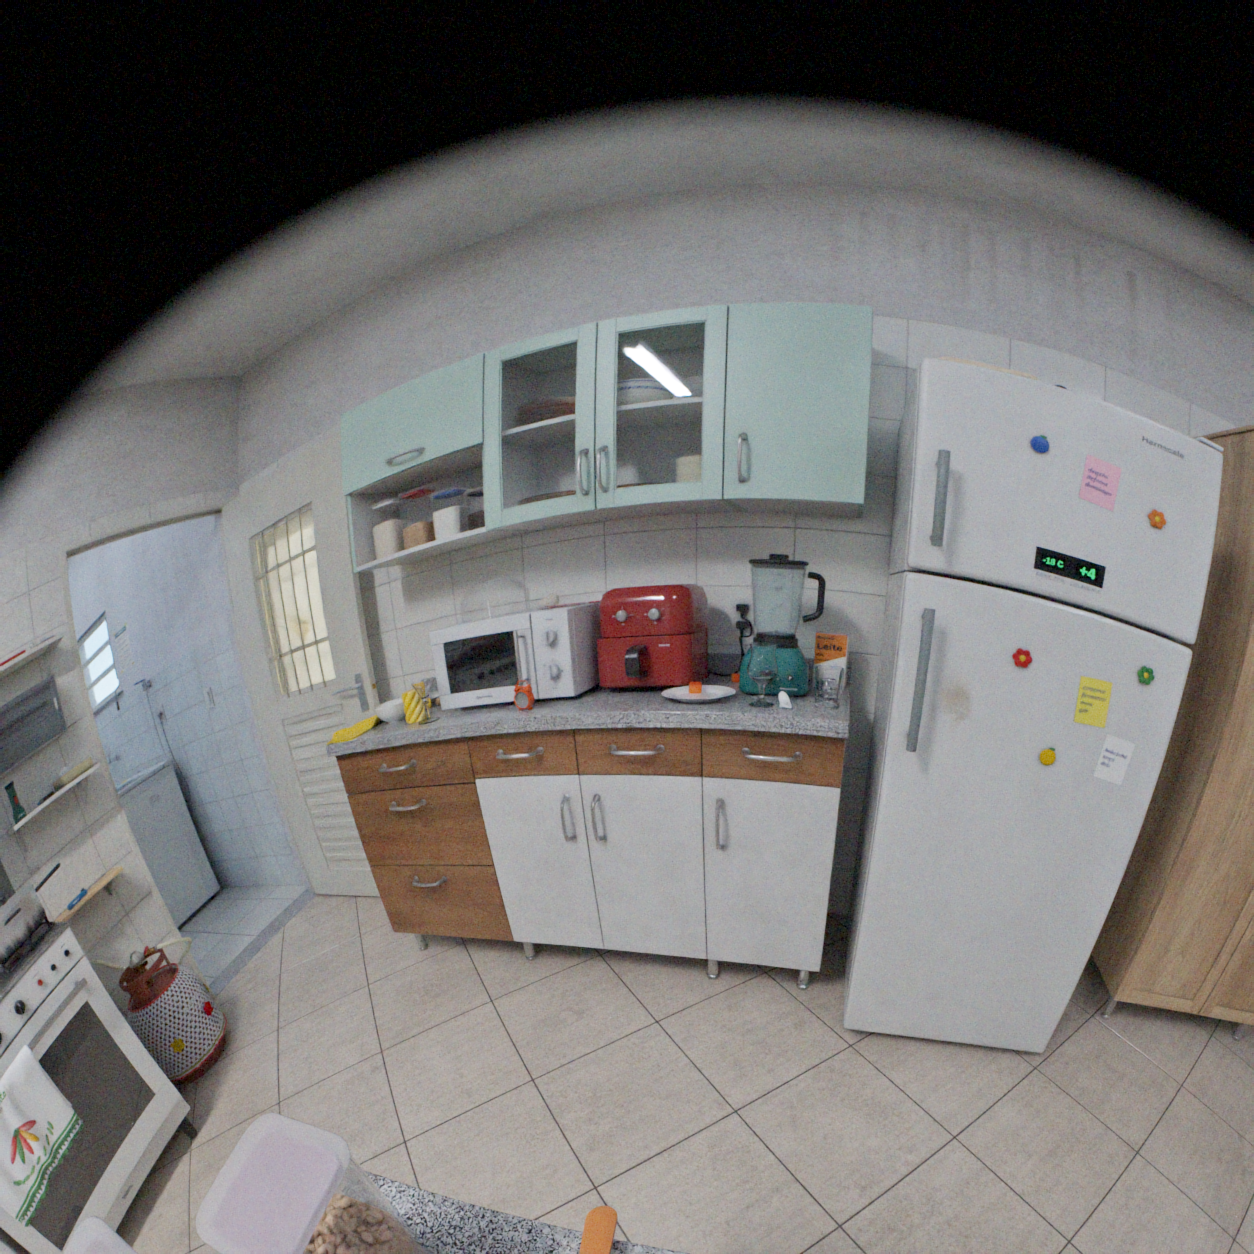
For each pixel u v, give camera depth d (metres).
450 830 1.547
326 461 0.898
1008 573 0.790
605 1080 1.580
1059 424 0.533
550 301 0.642
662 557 1.364
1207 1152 1.398
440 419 0.788
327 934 2.111
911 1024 1.628
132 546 0.895
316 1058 1.584
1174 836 1.328
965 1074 1.628
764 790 1.362
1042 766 1.055
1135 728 0.938
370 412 0.713
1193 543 0.616
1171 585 0.699
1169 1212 1.263
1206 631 1.002
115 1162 0.916
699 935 1.709
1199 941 1.480
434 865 1.649
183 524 0.944
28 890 0.584
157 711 1.664
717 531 1.291
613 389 0.779
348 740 1.316
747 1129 1.477
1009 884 1.270
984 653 0.917
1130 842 1.121
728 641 1.549
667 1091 1.560
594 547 1.344
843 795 1.874
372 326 0.543
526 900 1.703
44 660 0.501
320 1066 1.560
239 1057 1.562
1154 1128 1.475
